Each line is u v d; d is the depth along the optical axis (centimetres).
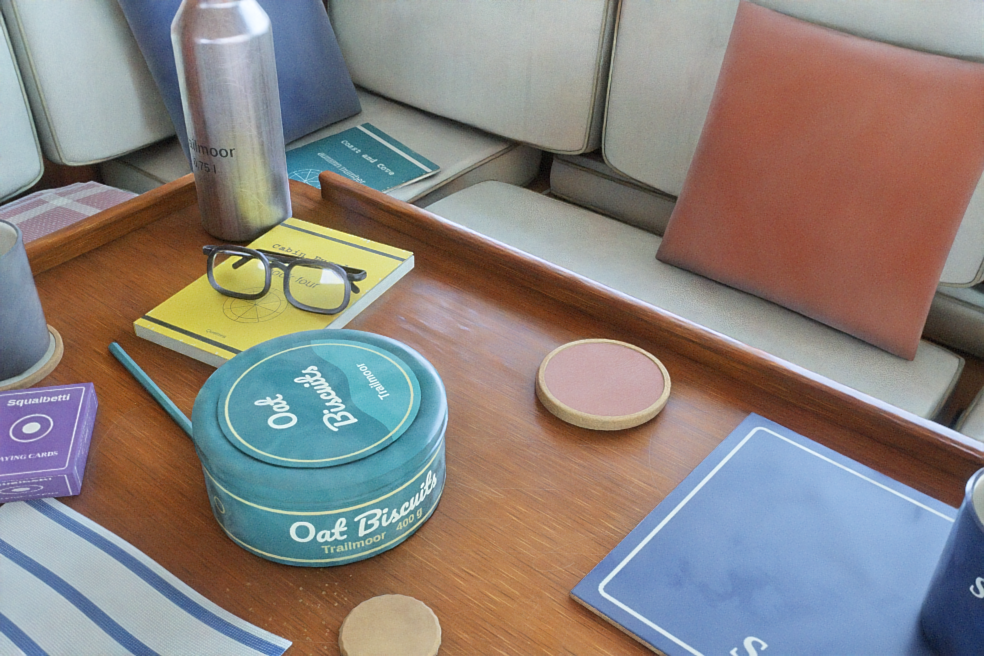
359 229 89.6
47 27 143.3
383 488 55.0
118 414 68.1
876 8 120.6
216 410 58.4
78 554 57.6
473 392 70.7
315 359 62.5
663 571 56.8
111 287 81.2
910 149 113.0
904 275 115.7
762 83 122.0
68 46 145.9
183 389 70.4
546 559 58.1
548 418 68.5
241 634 53.2
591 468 64.5
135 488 62.2
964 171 112.0
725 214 125.8
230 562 57.4
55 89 147.5
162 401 68.4
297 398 59.3
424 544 58.9
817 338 122.2
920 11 117.9
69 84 148.1
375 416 58.1
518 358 74.1
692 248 130.1
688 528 59.6
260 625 53.8
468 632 53.7
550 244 139.3
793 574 56.7
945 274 128.8
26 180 147.8
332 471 54.2
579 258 136.2
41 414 64.9
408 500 57.3
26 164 147.0
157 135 161.4
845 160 116.5
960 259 127.0
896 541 58.9
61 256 83.8
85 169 172.3
